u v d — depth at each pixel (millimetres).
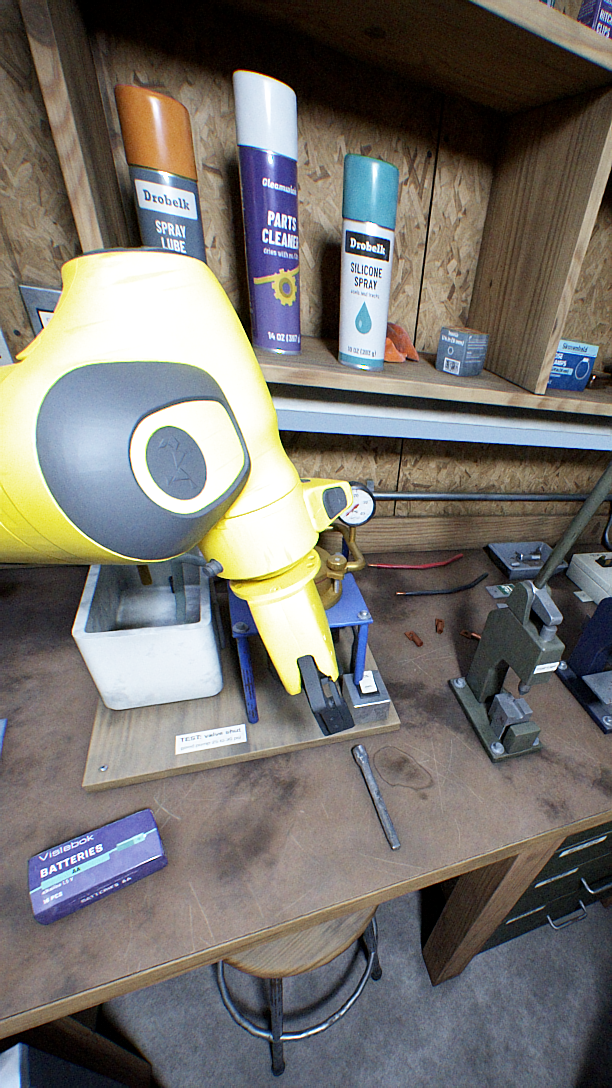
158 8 509
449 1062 1081
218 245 651
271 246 524
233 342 250
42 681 637
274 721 630
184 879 476
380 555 1072
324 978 1165
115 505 192
